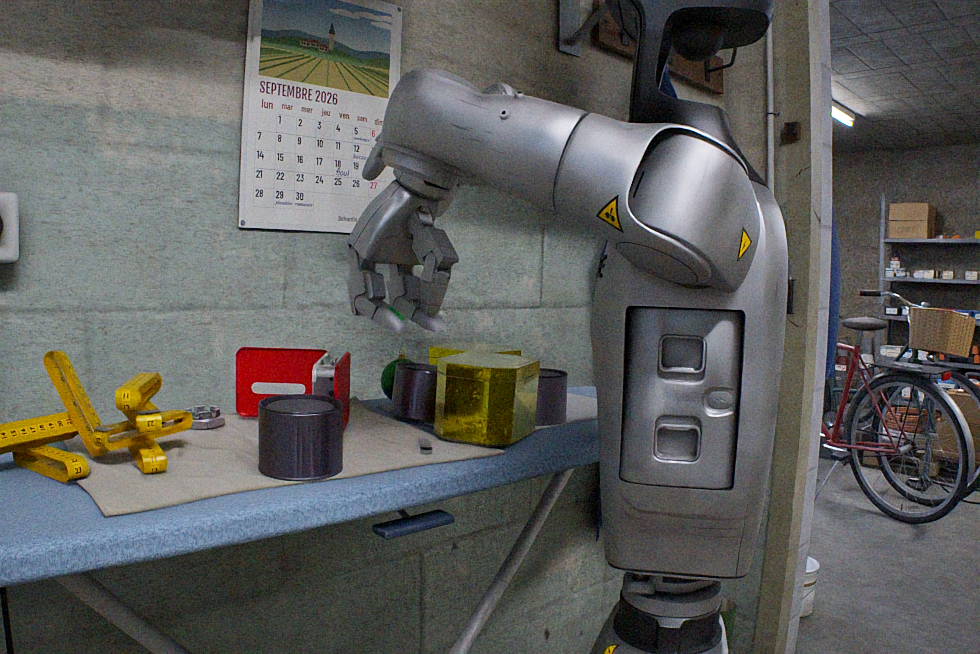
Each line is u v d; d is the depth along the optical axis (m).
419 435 0.755
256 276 0.924
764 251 0.432
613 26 1.349
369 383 1.053
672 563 0.491
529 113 0.411
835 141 5.555
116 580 0.811
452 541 1.184
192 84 0.843
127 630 0.586
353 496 0.565
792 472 1.592
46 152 0.732
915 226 5.232
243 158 0.892
